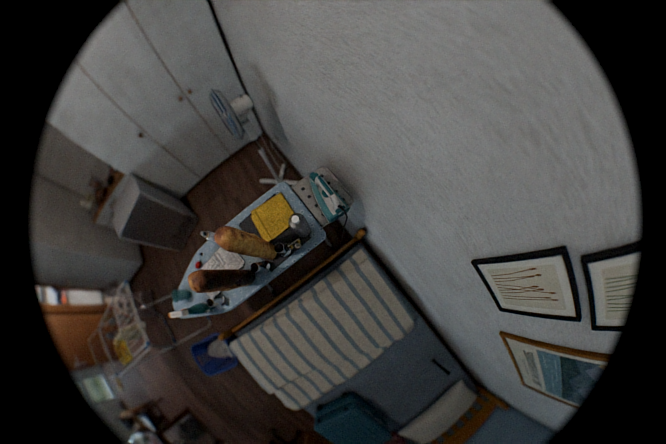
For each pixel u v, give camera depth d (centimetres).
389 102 32.0
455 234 40.7
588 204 7.2
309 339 91.8
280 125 116.5
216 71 91.3
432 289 75.1
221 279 43.9
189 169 149.1
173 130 103.0
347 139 57.8
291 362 87.1
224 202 172.2
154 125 84.1
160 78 60.2
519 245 22.9
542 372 18.1
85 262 58.0
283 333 92.5
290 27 32.0
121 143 66.0
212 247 72.6
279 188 81.0
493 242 29.5
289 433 101.0
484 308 43.2
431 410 73.6
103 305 102.9
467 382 85.2
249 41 54.4
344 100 43.5
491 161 21.2
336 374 87.9
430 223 48.4
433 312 93.2
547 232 15.9
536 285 20.4
